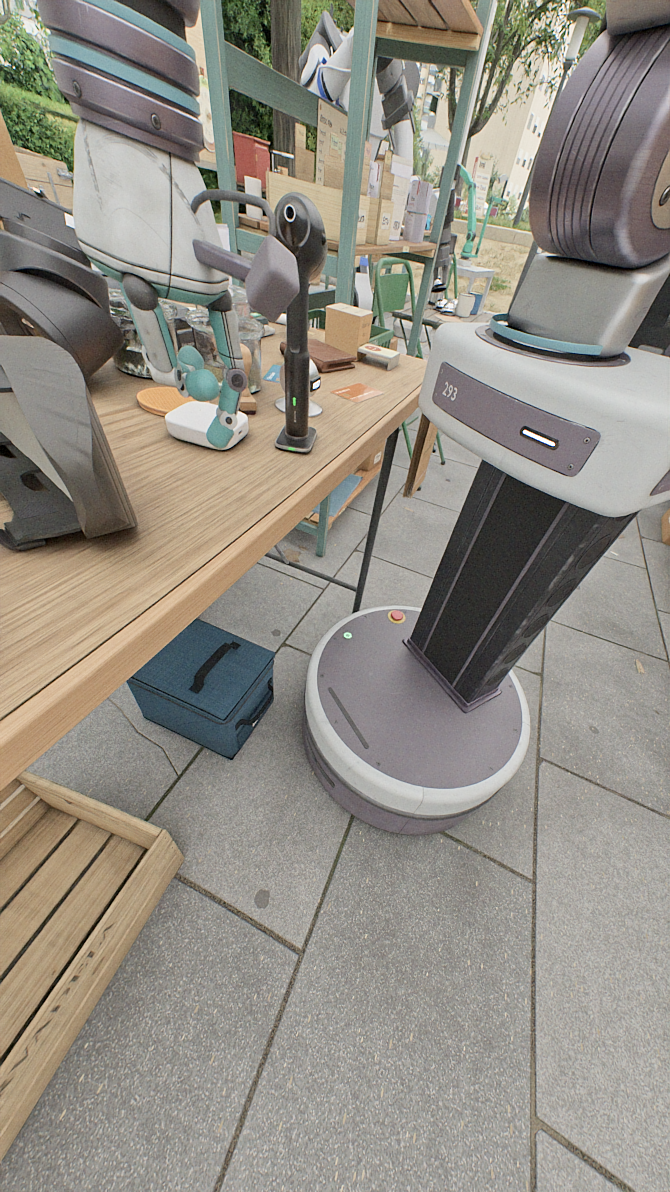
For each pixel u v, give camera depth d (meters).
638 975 0.780
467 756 0.759
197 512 0.344
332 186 0.941
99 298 0.437
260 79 0.946
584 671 1.291
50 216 0.412
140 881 0.630
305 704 0.880
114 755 0.906
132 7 0.177
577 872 0.877
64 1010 0.564
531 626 0.663
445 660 0.838
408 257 1.477
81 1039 0.636
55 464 0.224
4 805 0.709
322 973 0.708
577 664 1.309
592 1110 0.664
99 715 0.966
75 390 0.232
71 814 0.797
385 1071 0.651
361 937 0.746
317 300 1.424
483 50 2.202
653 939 0.822
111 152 0.197
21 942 0.684
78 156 0.203
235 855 0.803
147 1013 0.657
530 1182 0.613
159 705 0.866
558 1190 0.613
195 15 0.190
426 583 1.503
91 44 0.179
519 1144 0.631
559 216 0.324
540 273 0.377
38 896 0.722
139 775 0.883
